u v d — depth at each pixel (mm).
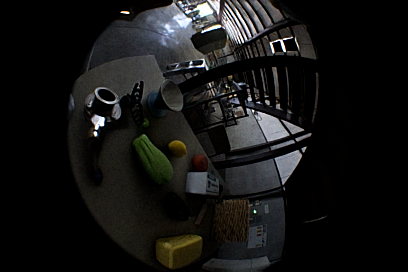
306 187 1005
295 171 1462
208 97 1789
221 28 2919
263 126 5466
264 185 2738
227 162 1373
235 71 596
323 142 656
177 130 389
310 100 823
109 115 87
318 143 752
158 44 1143
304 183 1124
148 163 166
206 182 323
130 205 109
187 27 3426
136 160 180
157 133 278
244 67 562
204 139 2557
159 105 251
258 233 1349
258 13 1942
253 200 2487
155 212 165
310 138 861
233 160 1356
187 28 3372
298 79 857
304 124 1039
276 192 2260
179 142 299
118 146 138
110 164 104
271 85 1532
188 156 424
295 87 1039
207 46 4076
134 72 191
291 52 2463
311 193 729
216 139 1017
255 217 1911
